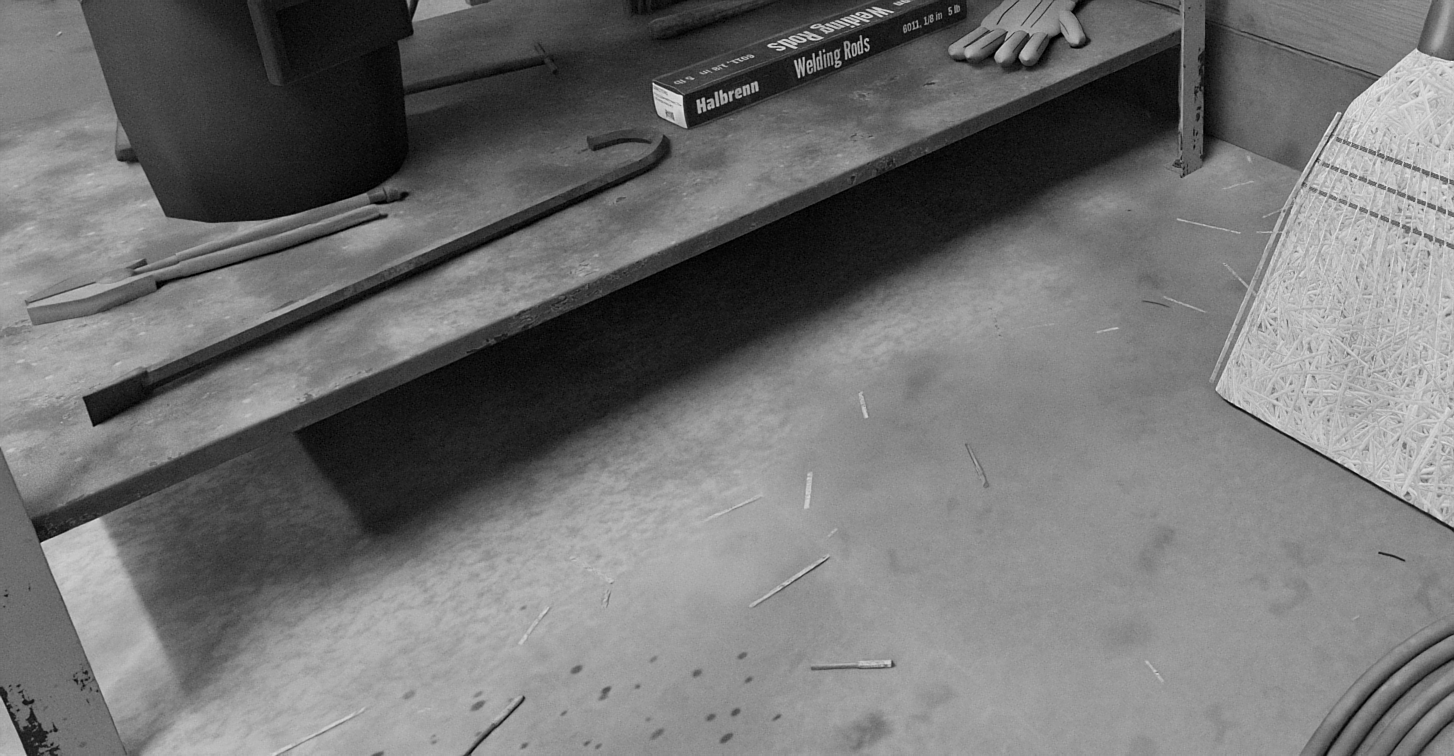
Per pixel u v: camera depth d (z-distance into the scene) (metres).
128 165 1.141
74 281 0.943
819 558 0.978
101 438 0.806
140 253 1.007
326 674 0.874
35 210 1.066
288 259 1.002
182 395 0.846
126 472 0.778
